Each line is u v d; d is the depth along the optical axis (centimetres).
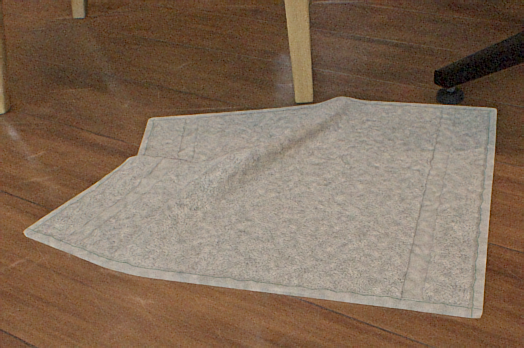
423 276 57.1
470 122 79.8
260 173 71.5
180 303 56.4
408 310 54.4
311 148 76.3
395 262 58.9
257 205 67.3
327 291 56.2
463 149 74.6
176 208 64.6
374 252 60.2
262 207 67.0
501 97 85.9
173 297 57.1
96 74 98.7
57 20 120.3
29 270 61.1
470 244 60.5
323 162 73.7
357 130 79.5
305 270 58.6
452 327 52.6
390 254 59.8
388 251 60.2
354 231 62.9
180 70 98.4
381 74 93.7
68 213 67.8
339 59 98.9
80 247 62.9
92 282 59.3
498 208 65.6
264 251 61.1
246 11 119.4
